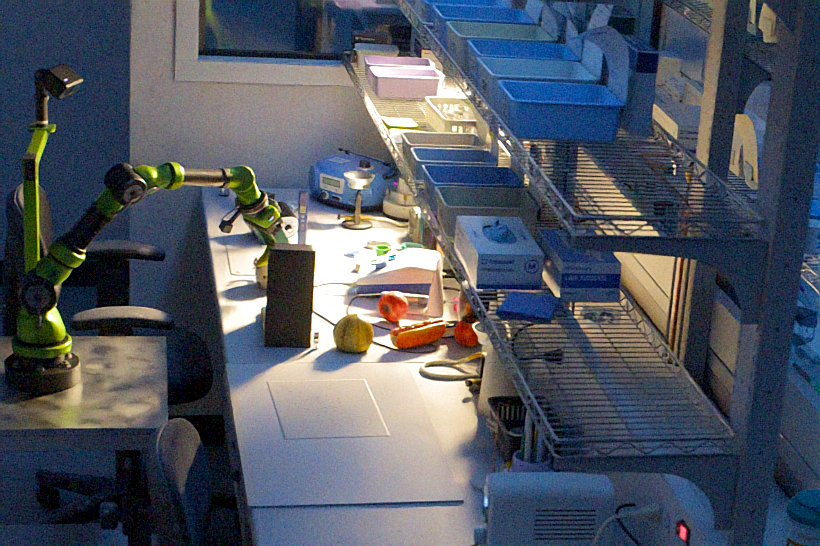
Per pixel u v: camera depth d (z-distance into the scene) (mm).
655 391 3958
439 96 4653
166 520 3167
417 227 4647
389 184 4965
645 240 2503
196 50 4845
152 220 5011
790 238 2566
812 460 3517
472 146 3959
